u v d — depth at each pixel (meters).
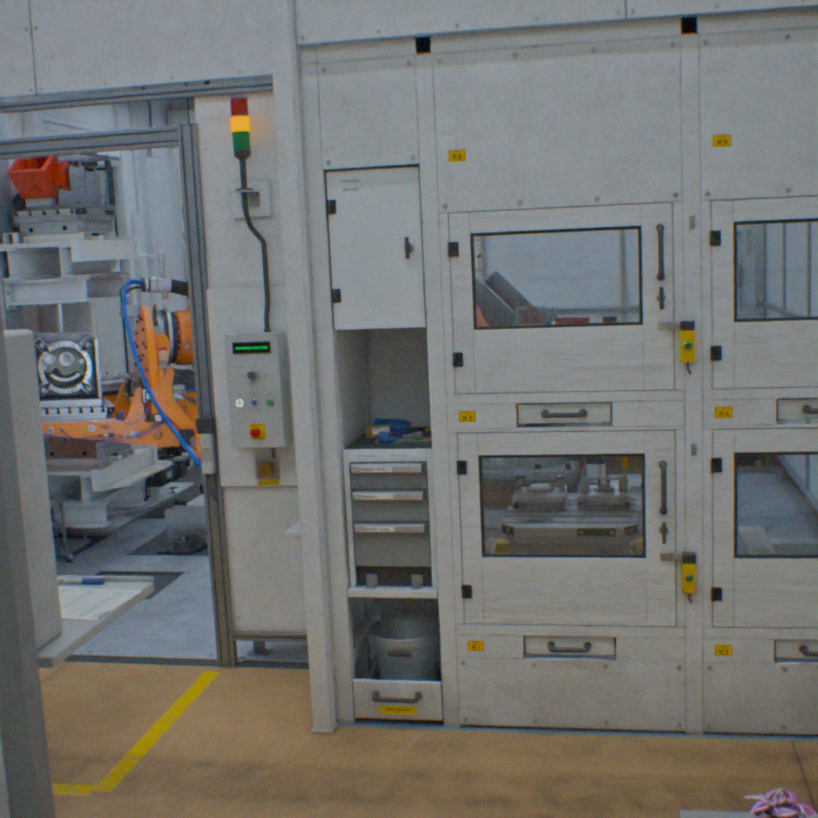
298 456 3.829
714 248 3.552
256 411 4.350
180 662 4.736
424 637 4.064
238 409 4.363
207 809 3.449
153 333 6.122
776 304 7.926
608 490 4.224
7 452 1.966
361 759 3.752
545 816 3.317
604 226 3.604
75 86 4.392
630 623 3.797
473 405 3.776
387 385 4.355
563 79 3.553
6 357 1.969
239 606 4.628
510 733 3.902
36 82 4.420
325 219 3.769
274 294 4.366
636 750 3.722
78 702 4.342
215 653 4.811
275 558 4.564
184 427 6.131
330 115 3.707
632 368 3.660
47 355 6.105
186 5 4.260
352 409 4.095
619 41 3.504
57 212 6.334
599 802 3.384
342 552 3.946
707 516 3.692
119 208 8.032
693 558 3.686
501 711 3.933
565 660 3.860
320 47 3.677
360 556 3.978
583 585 3.806
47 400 6.029
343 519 3.944
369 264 3.781
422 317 3.777
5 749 2.034
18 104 4.437
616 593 3.790
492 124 3.616
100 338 8.399
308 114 3.720
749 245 8.379
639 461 8.579
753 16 3.419
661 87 3.503
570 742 3.808
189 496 8.070
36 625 2.147
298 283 3.732
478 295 6.758
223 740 3.946
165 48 4.302
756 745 3.710
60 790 3.608
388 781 3.586
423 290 3.762
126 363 8.214
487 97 3.606
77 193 6.374
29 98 6.700
